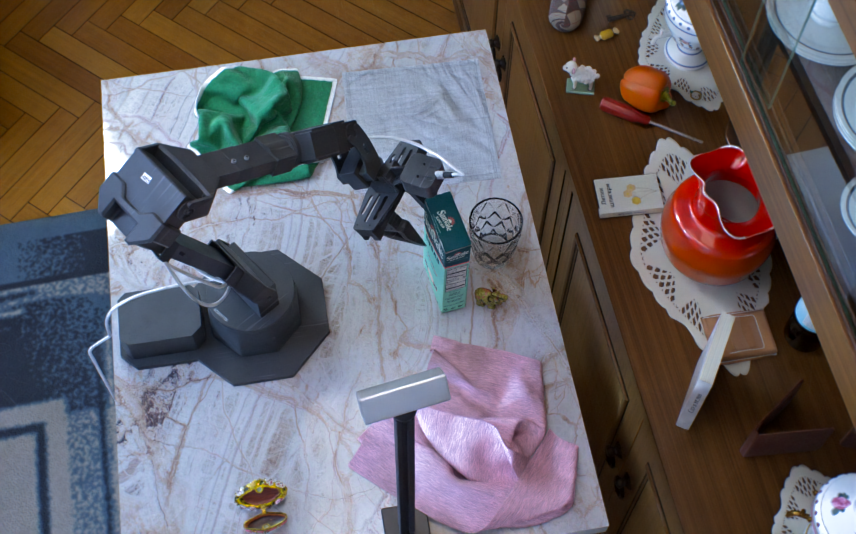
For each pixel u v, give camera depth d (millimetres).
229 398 1654
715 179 1838
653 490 1843
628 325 1874
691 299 1895
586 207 1981
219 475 1600
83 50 2957
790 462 1764
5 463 2425
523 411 1629
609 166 2021
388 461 1604
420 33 2984
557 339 1698
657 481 1831
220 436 1627
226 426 1634
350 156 1565
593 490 1589
